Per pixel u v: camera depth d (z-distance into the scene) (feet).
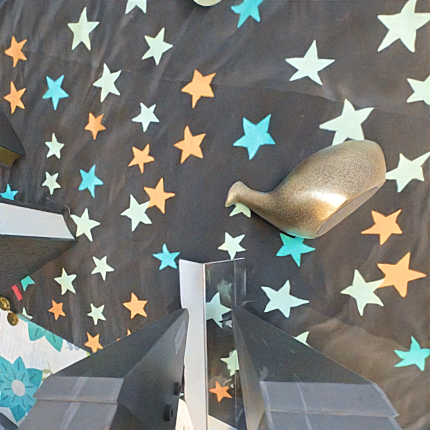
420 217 0.402
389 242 0.414
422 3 0.366
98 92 0.532
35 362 0.716
